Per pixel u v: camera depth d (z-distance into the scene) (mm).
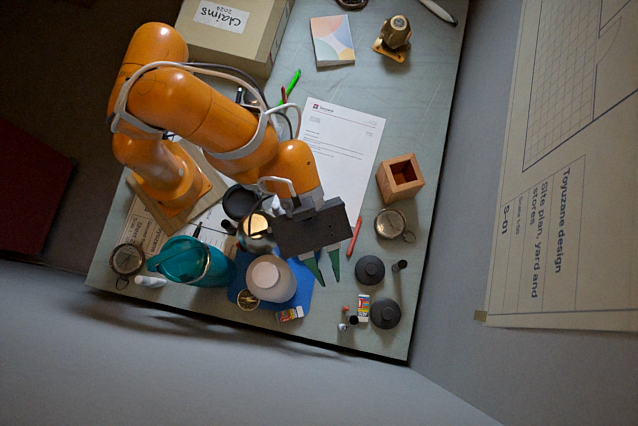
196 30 1017
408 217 1009
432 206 1017
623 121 386
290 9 1109
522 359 478
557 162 492
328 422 319
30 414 204
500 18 878
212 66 553
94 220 1872
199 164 1011
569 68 512
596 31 469
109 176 1917
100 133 1960
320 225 691
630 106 381
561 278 432
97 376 297
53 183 1696
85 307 684
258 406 318
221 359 491
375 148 1041
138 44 562
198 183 964
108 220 986
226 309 951
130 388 286
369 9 1129
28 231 1618
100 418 220
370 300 965
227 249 980
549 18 608
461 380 645
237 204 841
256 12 1032
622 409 317
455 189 931
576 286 403
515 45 746
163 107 495
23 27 2065
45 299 667
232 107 558
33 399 225
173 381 334
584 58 481
